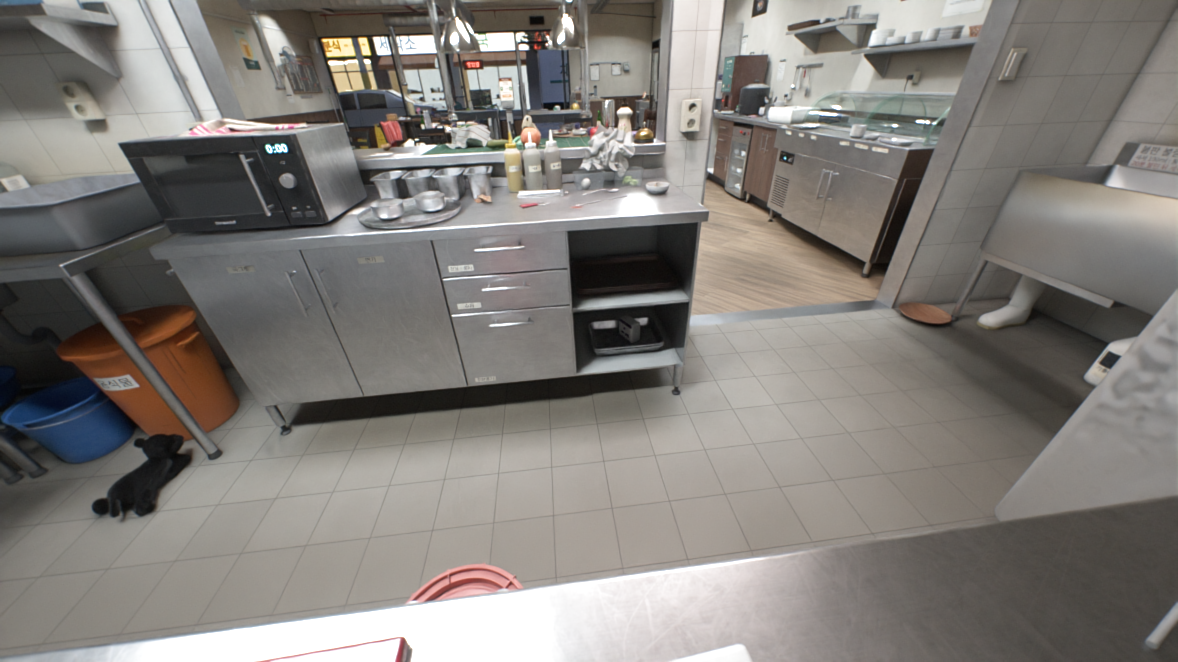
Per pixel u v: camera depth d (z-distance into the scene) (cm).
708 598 33.2
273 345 146.6
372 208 133.1
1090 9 168.9
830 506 132.5
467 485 144.5
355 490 144.2
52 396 161.1
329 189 136.6
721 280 284.1
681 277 166.8
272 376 153.5
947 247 224.1
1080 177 193.7
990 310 236.4
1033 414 164.2
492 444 160.8
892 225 255.2
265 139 118.1
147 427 160.5
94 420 156.3
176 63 144.7
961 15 261.0
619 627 31.6
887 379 186.4
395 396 188.1
